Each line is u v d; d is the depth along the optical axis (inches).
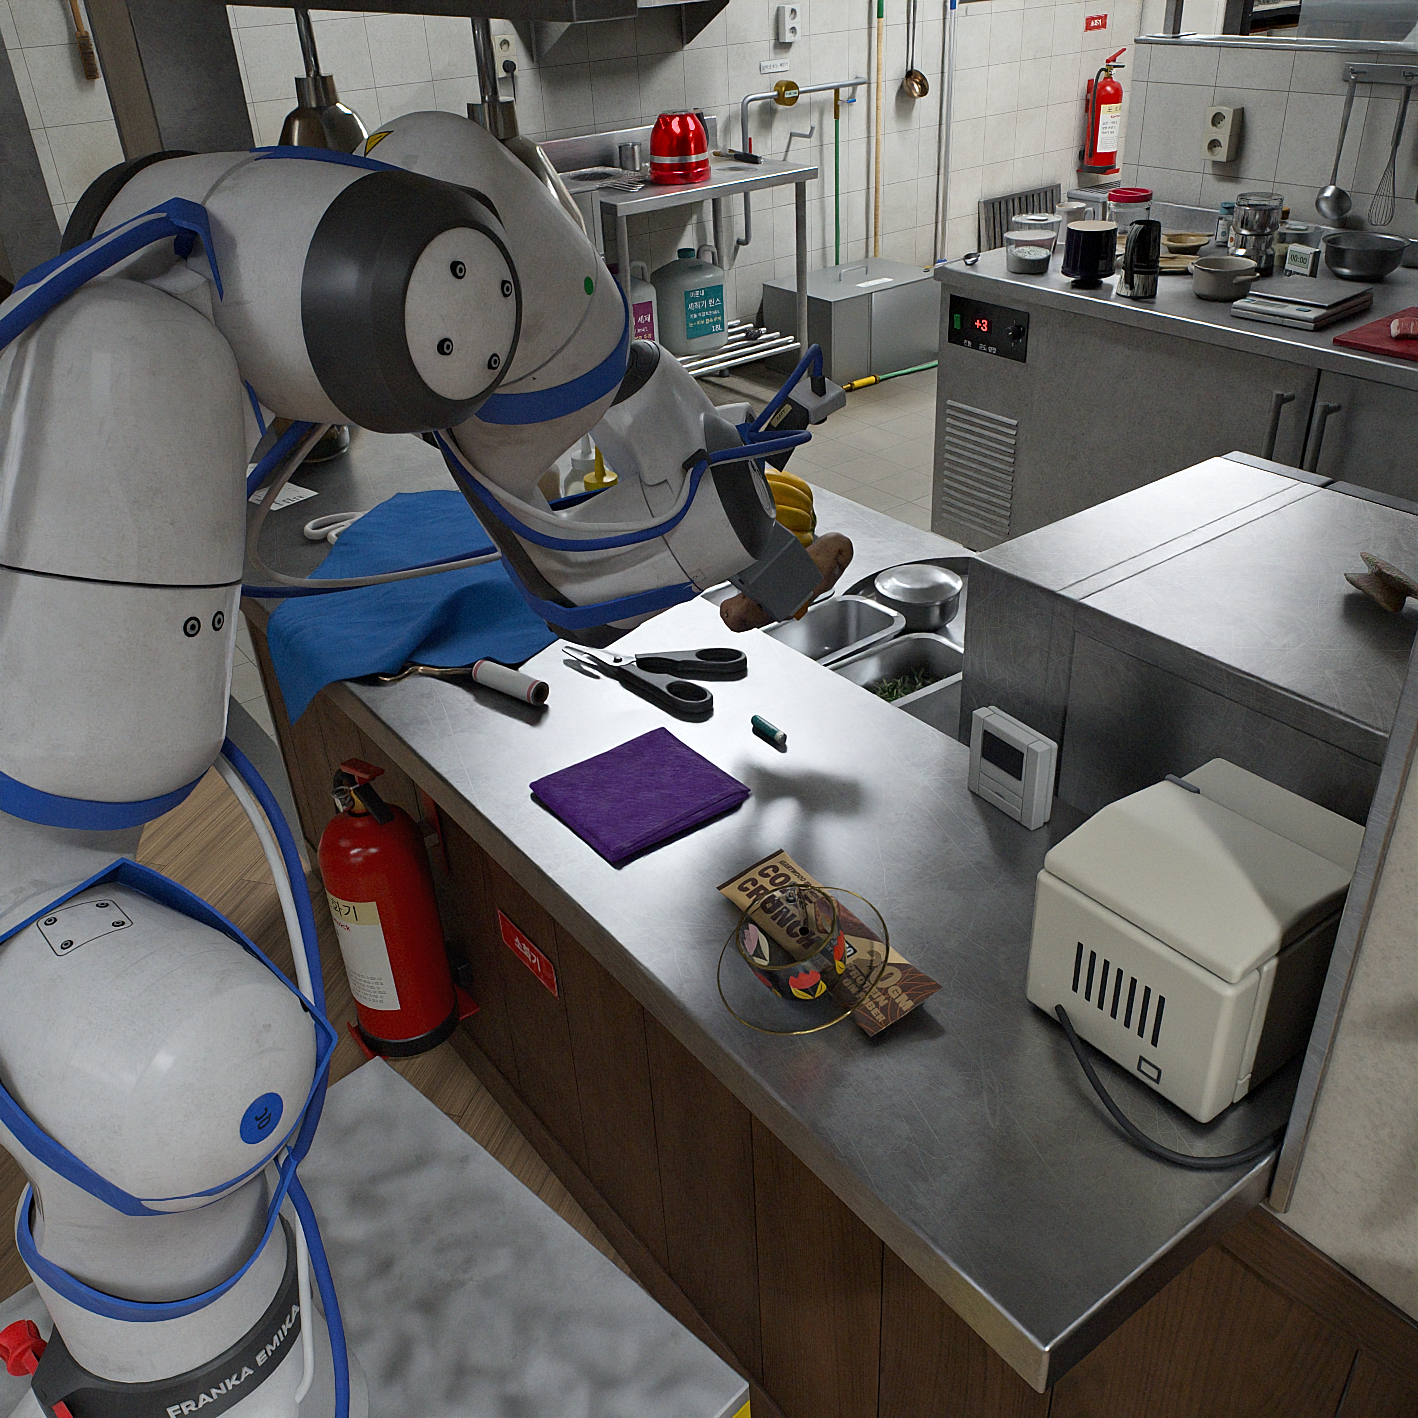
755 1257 58.20
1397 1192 27.73
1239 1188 29.41
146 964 20.09
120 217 21.86
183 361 19.43
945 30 213.62
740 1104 53.77
